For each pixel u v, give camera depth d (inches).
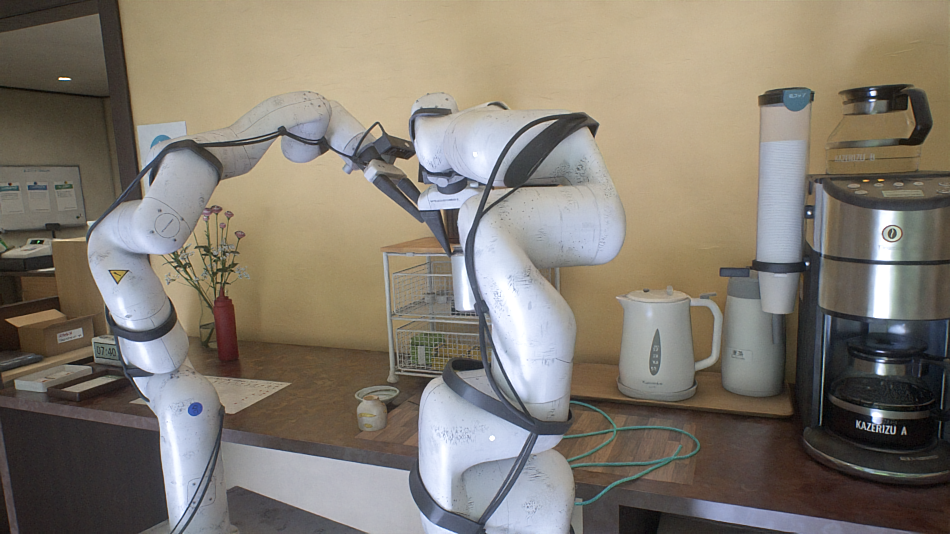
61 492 69.14
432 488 25.79
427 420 25.25
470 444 24.76
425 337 62.41
